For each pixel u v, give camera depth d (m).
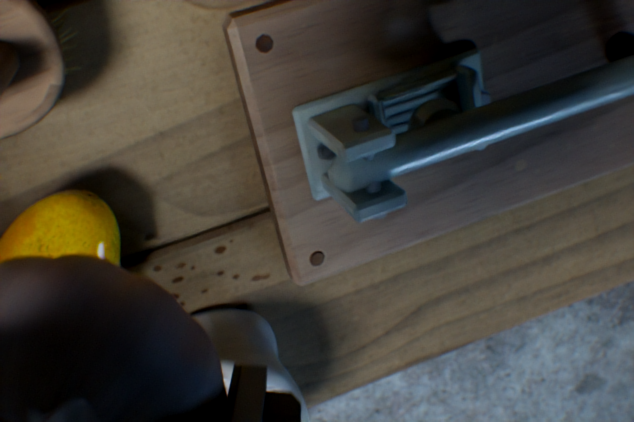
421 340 0.530
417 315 0.523
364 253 0.471
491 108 0.413
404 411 1.587
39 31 0.347
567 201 0.527
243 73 0.417
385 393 1.558
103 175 0.432
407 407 1.586
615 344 1.692
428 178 0.467
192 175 0.446
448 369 1.584
